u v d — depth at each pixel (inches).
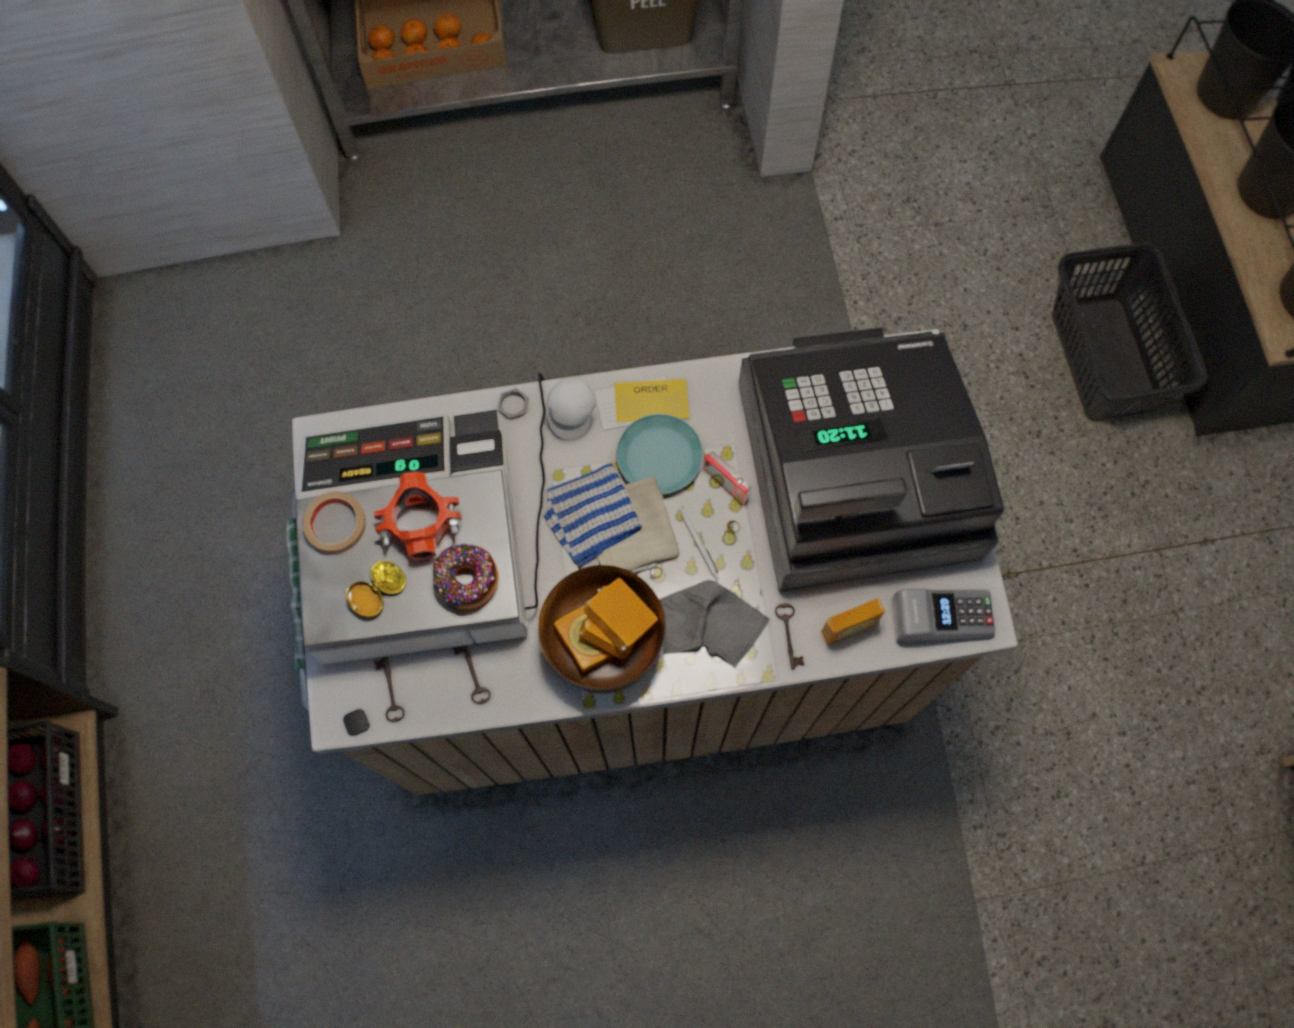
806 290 126.96
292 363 124.78
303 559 74.20
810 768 110.18
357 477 77.22
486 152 133.47
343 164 133.30
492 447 77.97
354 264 128.74
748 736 100.52
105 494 120.05
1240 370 110.04
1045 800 108.73
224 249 128.53
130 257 126.46
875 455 73.09
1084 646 113.64
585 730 85.55
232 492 119.96
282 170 117.38
